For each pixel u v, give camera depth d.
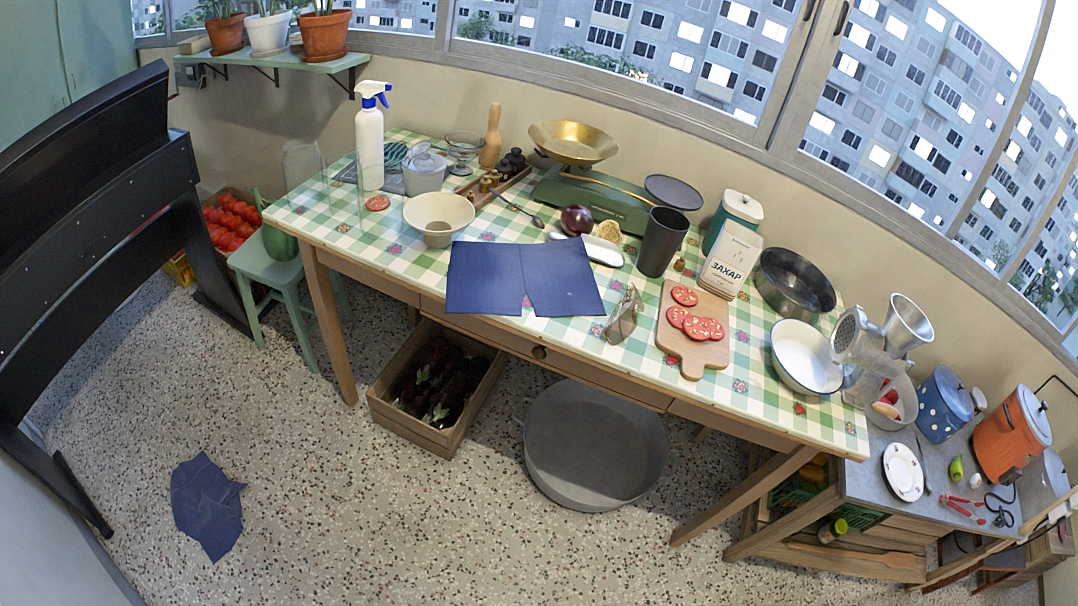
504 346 0.866
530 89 1.034
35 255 0.500
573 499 1.157
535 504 1.254
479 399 1.390
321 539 1.025
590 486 1.321
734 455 1.474
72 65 1.034
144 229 1.063
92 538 0.663
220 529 0.929
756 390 0.710
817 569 1.025
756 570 1.130
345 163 1.035
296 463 1.179
